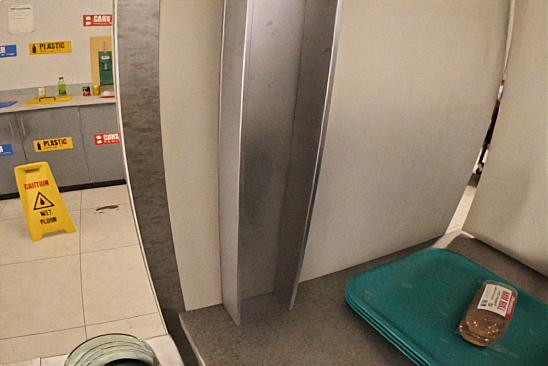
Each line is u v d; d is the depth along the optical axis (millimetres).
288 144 345
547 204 470
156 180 305
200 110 290
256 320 415
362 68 343
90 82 2622
